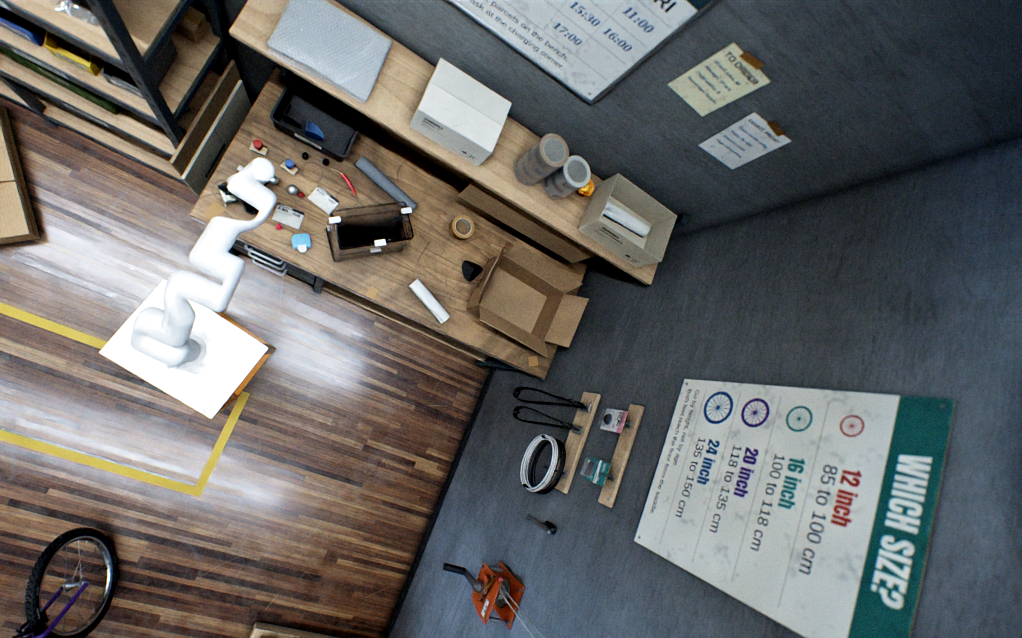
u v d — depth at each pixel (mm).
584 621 1544
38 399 2238
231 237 1410
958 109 1021
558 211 1720
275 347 2647
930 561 865
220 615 2515
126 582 2353
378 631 2846
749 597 1116
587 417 1980
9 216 2137
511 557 2061
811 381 1220
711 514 1300
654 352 1815
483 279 2166
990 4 816
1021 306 903
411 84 1514
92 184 2353
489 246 2256
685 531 1349
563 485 1924
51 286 2273
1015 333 894
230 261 1387
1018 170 1000
